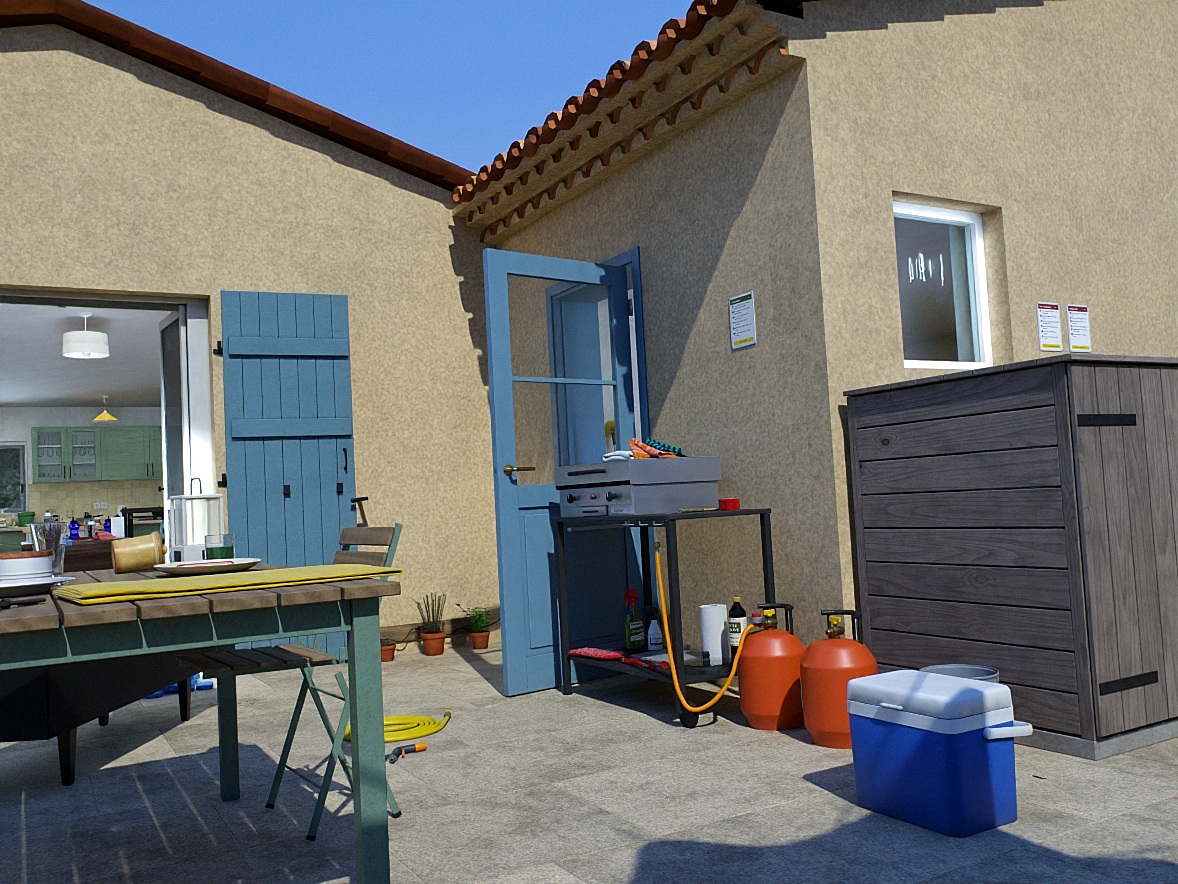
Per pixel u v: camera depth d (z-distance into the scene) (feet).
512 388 15.199
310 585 6.203
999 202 14.817
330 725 10.093
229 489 18.324
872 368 13.249
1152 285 16.630
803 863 7.623
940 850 7.739
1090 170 16.009
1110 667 10.008
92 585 6.081
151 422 45.792
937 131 14.250
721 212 14.701
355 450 19.707
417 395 20.437
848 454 12.916
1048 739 10.358
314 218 19.651
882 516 12.291
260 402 18.668
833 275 13.024
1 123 17.070
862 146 13.472
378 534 9.572
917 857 7.620
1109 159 16.292
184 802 10.182
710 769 10.352
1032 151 15.301
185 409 18.645
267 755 11.995
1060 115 15.724
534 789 9.973
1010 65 15.193
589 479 14.124
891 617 12.194
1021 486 10.581
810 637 13.213
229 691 10.227
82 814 9.952
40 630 5.258
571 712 13.499
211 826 9.337
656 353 16.260
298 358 19.020
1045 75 15.609
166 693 16.718
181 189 18.449
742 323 14.303
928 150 14.125
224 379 18.429
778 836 8.245
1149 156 16.875
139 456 44.433
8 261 16.965
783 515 13.634
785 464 13.580
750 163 14.104
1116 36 16.659
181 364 18.722
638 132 16.036
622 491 13.453
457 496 20.705
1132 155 16.627
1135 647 10.239
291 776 10.971
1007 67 15.153
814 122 13.063
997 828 8.156
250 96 19.346
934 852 7.704
